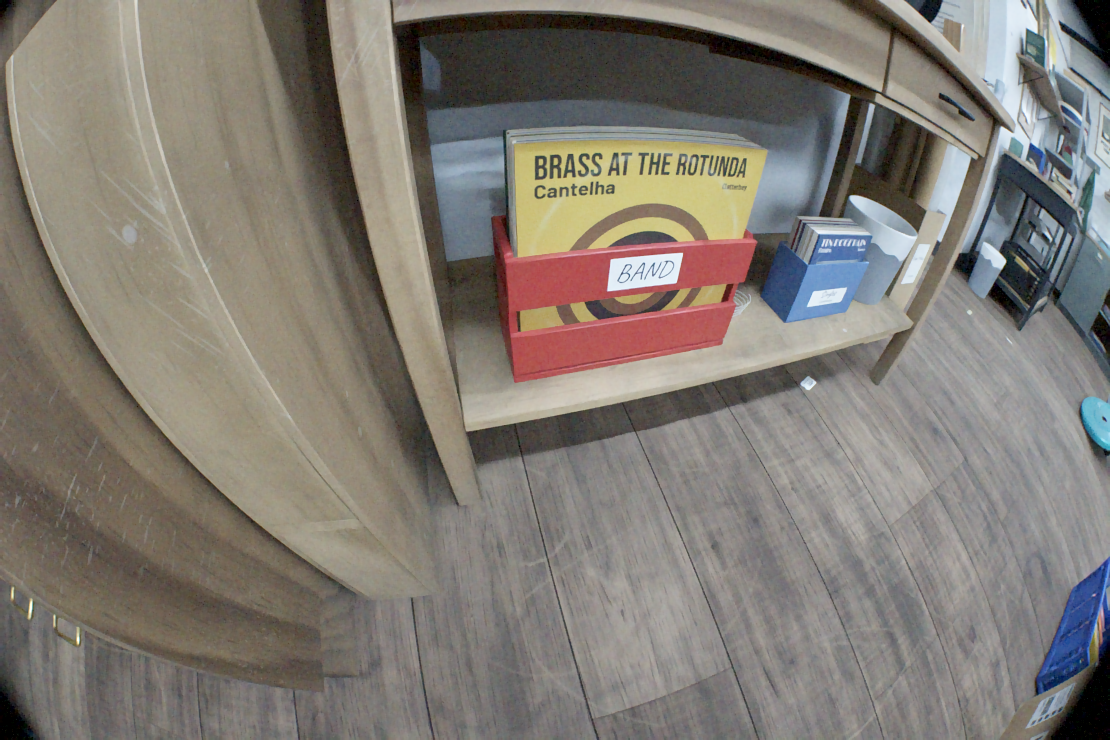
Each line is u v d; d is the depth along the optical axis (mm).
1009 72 535
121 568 128
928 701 264
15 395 69
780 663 427
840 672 385
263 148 203
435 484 691
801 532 589
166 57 85
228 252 167
